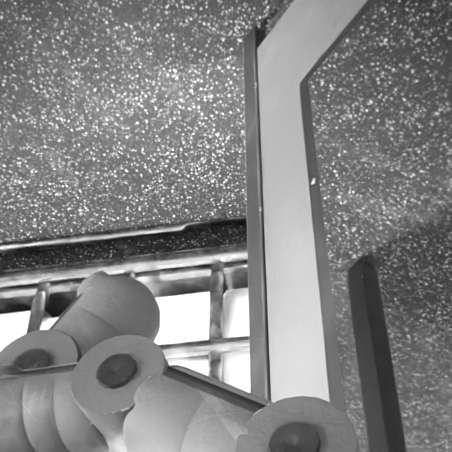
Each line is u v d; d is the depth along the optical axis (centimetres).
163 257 150.7
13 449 9.2
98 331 10.6
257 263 96.1
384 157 78.4
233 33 130.4
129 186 152.5
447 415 57.8
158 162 148.5
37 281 153.4
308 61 107.0
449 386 58.8
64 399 9.0
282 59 115.1
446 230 65.9
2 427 9.1
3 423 9.1
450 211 66.4
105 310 10.8
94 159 148.0
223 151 146.8
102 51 132.6
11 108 140.3
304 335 81.8
